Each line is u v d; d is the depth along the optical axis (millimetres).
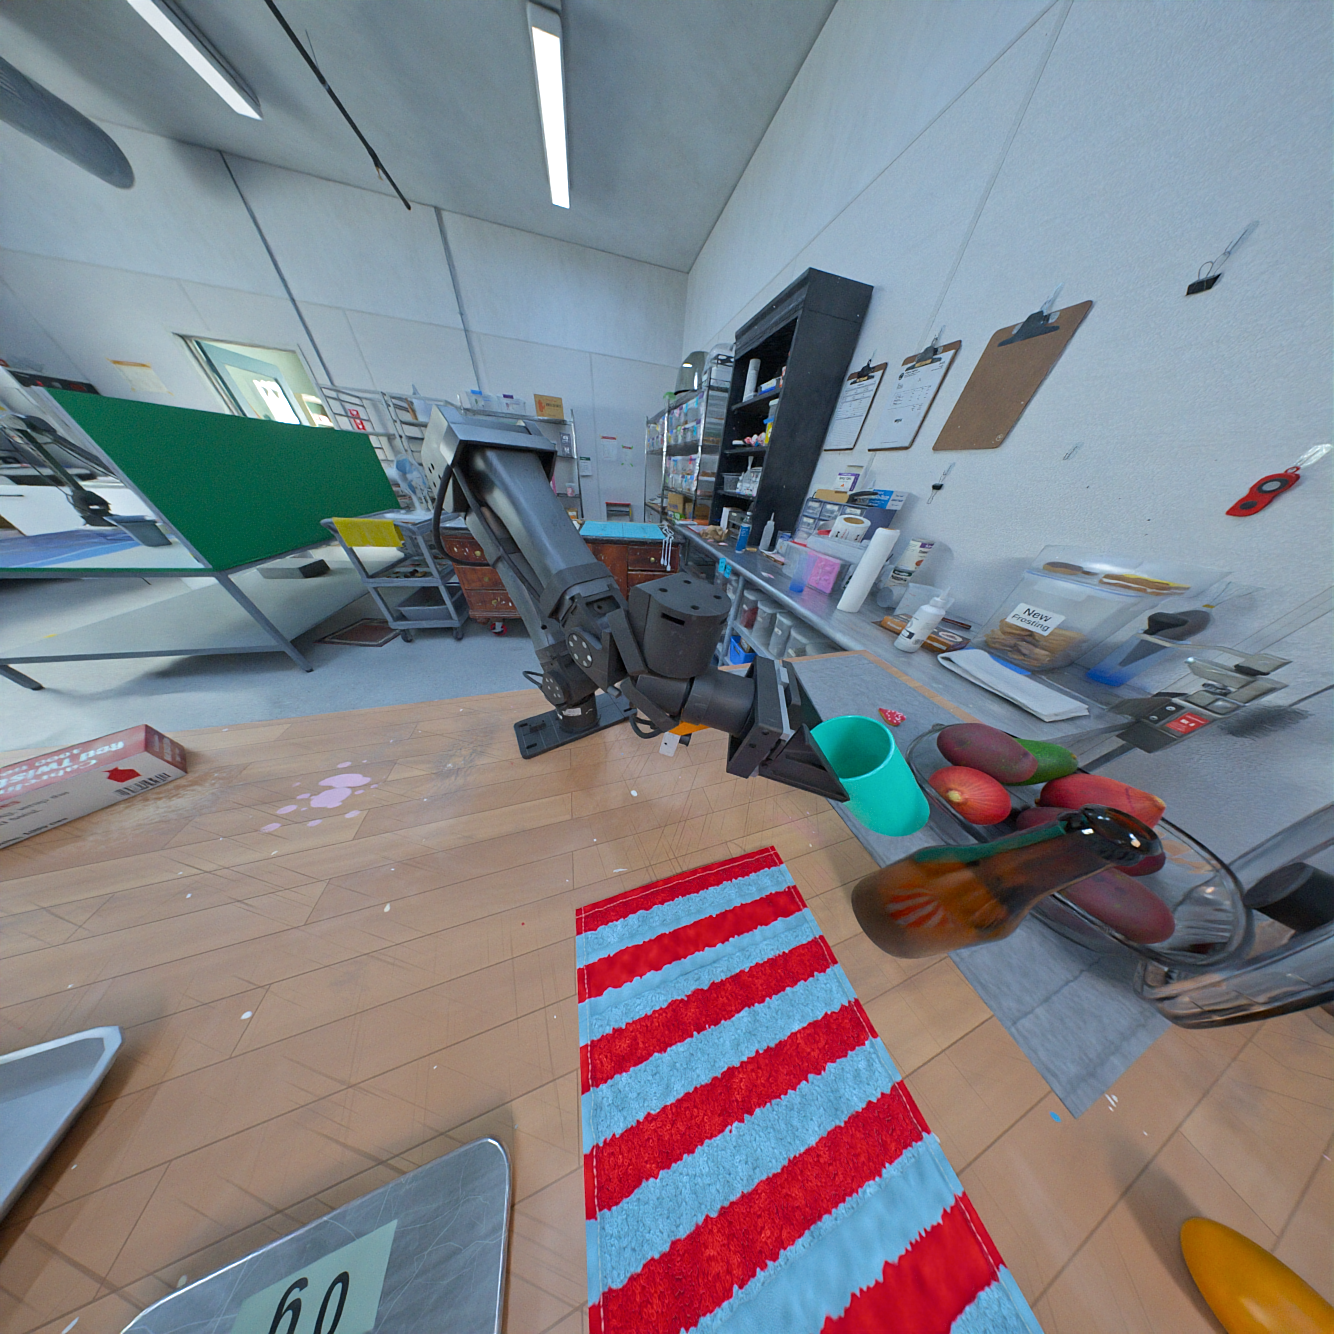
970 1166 176
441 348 3052
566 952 240
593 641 243
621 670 262
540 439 270
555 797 350
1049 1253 157
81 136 1828
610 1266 145
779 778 241
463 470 262
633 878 287
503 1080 188
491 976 226
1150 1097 201
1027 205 811
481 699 482
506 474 245
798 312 1237
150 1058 186
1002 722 552
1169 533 653
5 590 2372
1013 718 564
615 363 3419
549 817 330
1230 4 550
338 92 1775
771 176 1777
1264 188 536
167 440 1254
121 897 248
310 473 1895
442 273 2770
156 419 1227
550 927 252
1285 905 200
